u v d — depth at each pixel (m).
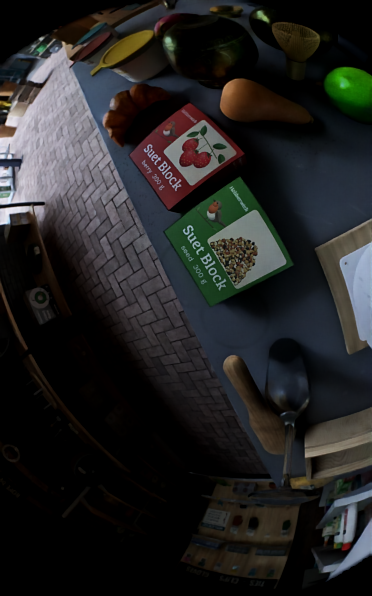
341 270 0.179
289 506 1.154
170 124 0.167
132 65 0.107
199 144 0.169
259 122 0.155
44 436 1.244
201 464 2.240
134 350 1.675
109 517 1.054
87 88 0.184
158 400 1.852
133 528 1.089
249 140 0.173
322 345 0.233
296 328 0.241
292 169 0.169
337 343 0.222
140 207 0.265
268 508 1.348
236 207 0.186
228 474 2.062
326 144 0.134
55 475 1.065
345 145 0.121
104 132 0.229
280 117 0.126
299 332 0.241
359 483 0.466
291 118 0.122
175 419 1.891
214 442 1.823
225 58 0.071
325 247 0.179
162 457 2.191
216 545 0.908
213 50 0.059
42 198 1.522
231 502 1.560
